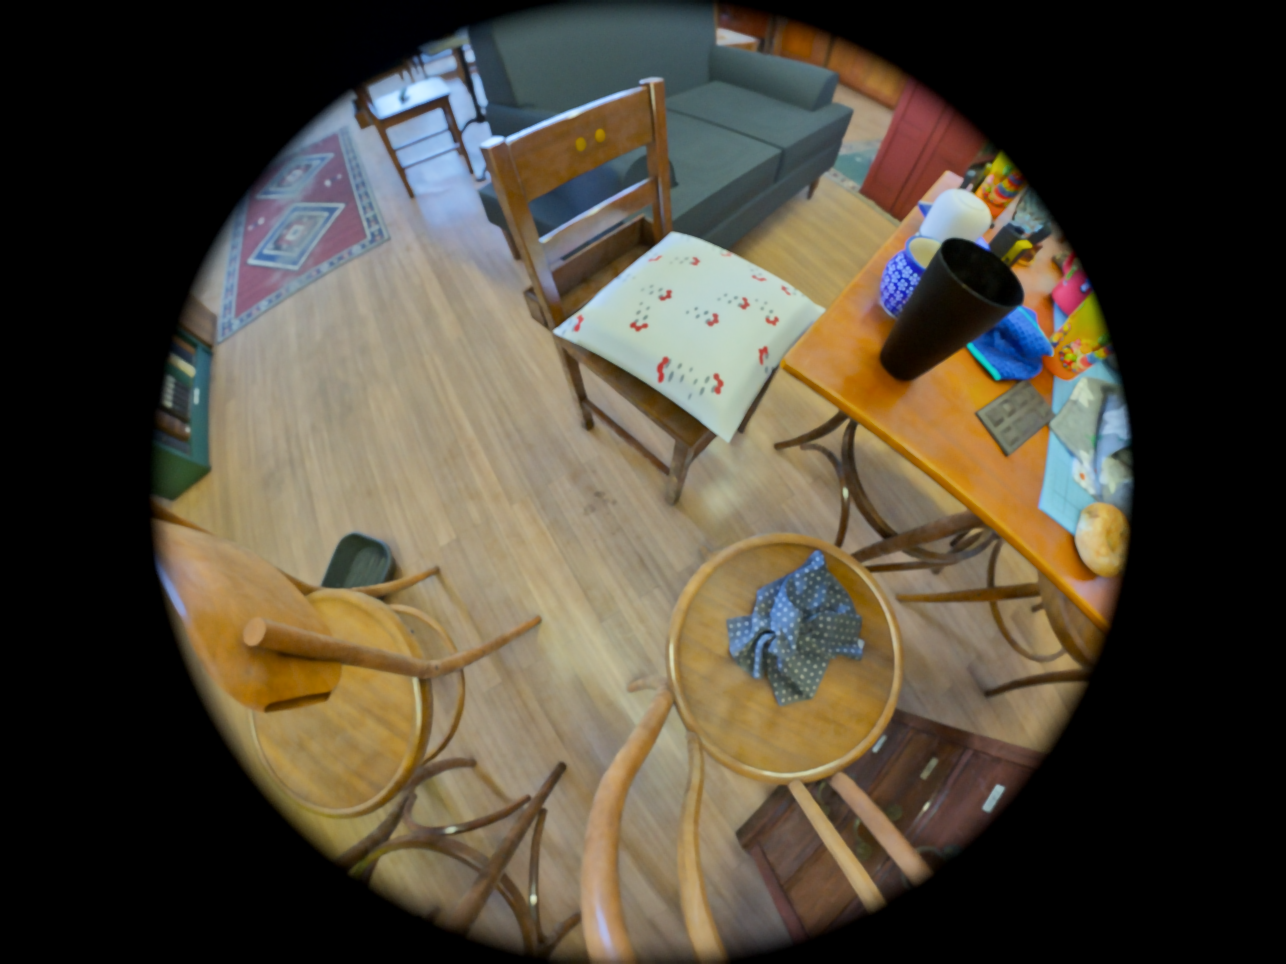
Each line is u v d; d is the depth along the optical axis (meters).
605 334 0.637
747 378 0.598
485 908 0.710
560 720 0.896
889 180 1.529
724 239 1.161
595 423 1.199
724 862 0.762
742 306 0.615
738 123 1.108
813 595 0.562
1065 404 0.363
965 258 0.283
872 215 1.633
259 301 1.497
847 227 1.583
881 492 1.105
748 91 1.251
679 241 0.706
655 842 0.785
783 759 0.486
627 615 0.991
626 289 0.643
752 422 1.195
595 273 0.842
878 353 0.391
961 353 0.394
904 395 0.371
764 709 0.512
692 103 1.170
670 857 0.770
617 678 0.934
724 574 0.585
